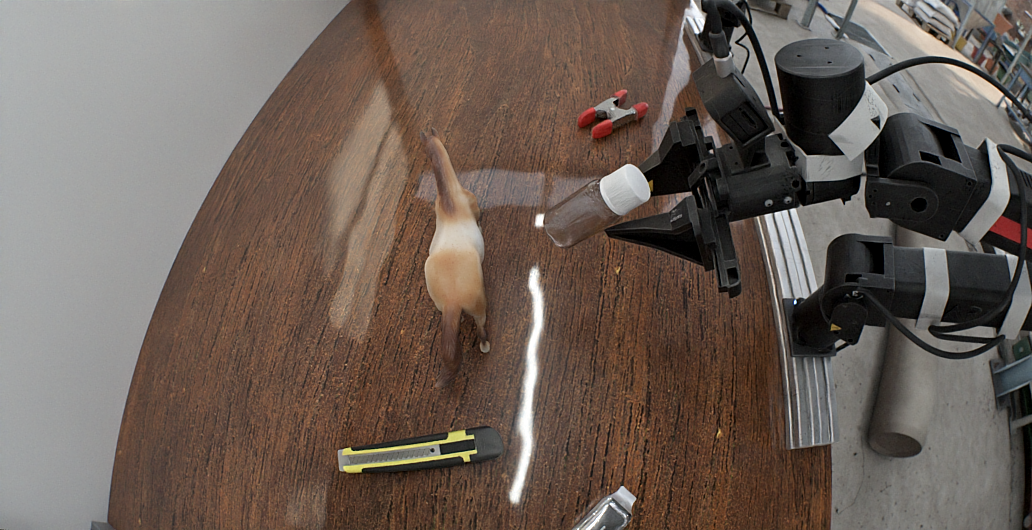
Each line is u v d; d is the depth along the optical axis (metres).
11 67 0.140
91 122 0.304
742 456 0.339
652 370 0.394
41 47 0.178
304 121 0.641
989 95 2.164
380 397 0.398
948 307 0.189
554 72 0.649
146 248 0.448
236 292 0.473
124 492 0.324
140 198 0.425
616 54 0.674
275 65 0.700
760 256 0.449
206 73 0.513
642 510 0.326
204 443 0.370
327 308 0.453
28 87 0.179
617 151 0.545
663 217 0.267
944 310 0.194
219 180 0.592
